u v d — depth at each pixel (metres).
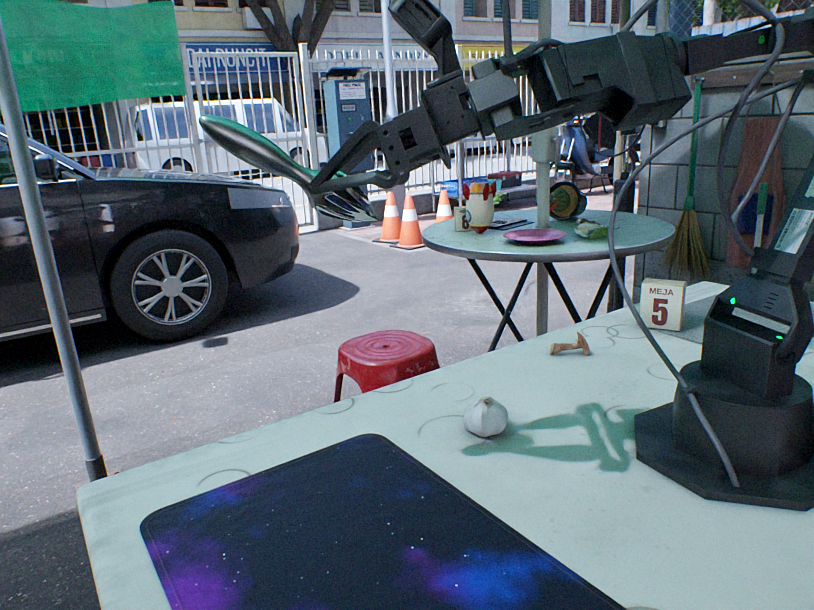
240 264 3.478
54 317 1.778
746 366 0.587
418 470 0.639
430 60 6.983
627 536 0.522
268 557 0.522
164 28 5.400
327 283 4.391
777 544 0.498
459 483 0.616
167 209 3.157
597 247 1.627
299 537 0.546
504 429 0.716
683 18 2.753
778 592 0.449
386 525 0.555
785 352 0.552
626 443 0.668
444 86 0.476
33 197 1.677
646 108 0.464
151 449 2.207
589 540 0.520
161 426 2.377
